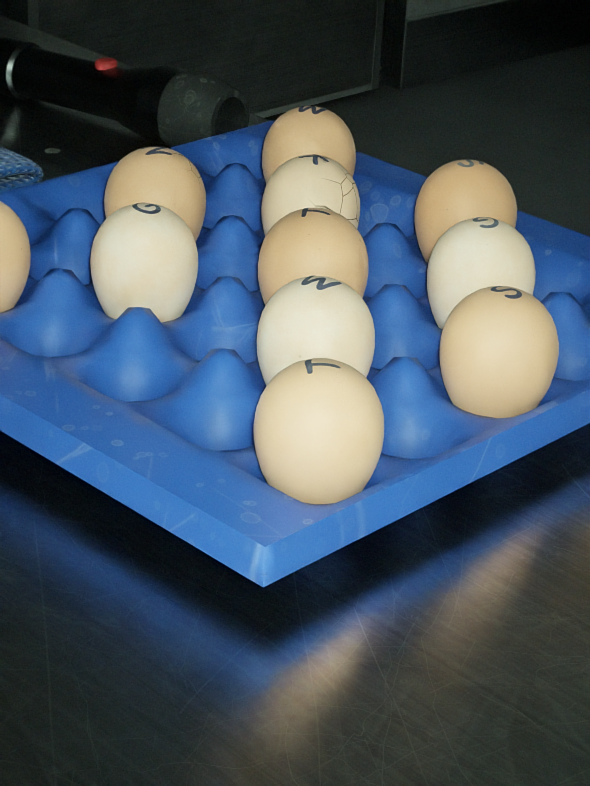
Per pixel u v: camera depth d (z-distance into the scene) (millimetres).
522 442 636
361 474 586
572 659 552
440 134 3841
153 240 694
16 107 1006
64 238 772
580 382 667
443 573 593
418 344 710
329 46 3900
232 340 709
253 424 645
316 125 818
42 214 804
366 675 539
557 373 713
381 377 660
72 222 773
